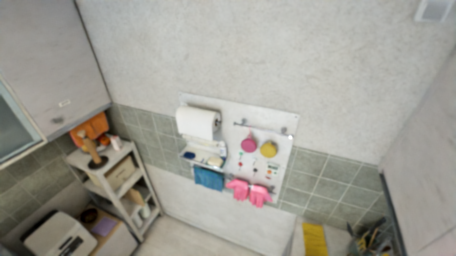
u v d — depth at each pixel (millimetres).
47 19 898
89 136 1329
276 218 1443
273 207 1379
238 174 1298
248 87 916
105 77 1272
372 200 1009
